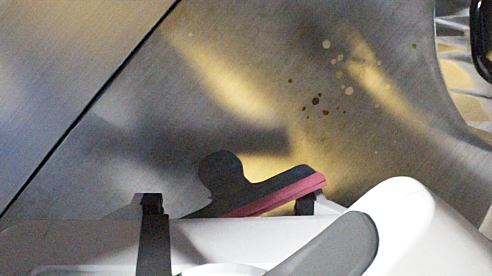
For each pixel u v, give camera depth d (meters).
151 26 0.292
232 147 0.321
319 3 0.313
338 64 0.325
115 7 0.285
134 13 0.288
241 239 0.194
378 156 0.347
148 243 0.178
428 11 0.331
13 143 0.289
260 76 0.315
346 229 0.093
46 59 0.282
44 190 0.299
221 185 0.285
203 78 0.307
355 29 0.322
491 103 0.291
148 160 0.310
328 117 0.332
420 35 0.334
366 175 0.348
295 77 0.320
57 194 0.302
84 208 0.308
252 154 0.325
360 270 0.082
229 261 0.180
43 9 0.276
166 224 0.200
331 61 0.323
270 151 0.328
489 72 0.192
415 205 0.084
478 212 0.380
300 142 0.331
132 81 0.297
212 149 0.318
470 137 0.362
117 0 0.284
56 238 0.194
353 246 0.087
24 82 0.282
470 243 0.084
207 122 0.314
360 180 0.348
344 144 0.339
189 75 0.304
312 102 0.327
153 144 0.309
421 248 0.080
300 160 0.334
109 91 0.295
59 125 0.293
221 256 0.183
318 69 0.322
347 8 0.317
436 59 0.341
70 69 0.287
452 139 0.358
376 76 0.333
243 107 0.317
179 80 0.304
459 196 0.372
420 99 0.345
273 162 0.330
